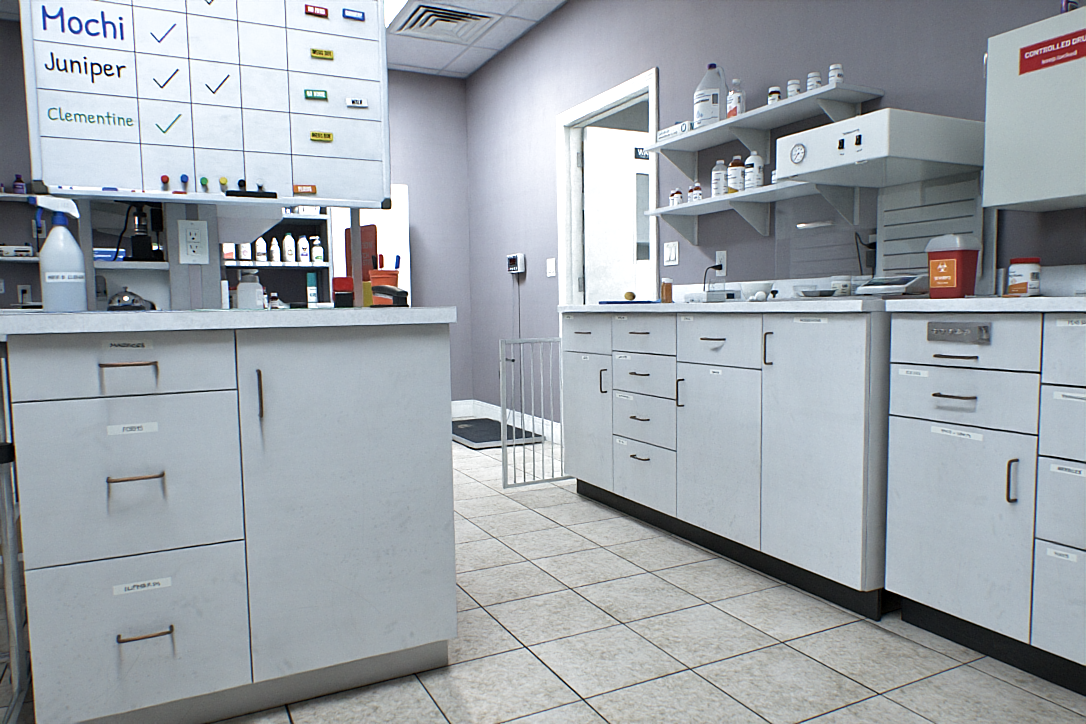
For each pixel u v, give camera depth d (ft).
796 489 7.607
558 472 13.683
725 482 8.571
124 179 6.101
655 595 7.837
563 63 15.422
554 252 16.198
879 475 6.961
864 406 6.819
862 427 6.847
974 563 6.201
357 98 6.869
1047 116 6.356
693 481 9.092
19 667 5.458
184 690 5.241
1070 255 7.072
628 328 10.177
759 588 7.981
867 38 8.927
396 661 6.186
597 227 15.844
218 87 6.364
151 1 6.102
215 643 5.312
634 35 13.147
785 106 9.175
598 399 10.976
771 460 7.900
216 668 5.327
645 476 10.000
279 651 5.515
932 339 6.407
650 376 9.777
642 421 9.995
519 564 8.844
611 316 10.547
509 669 6.290
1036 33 6.399
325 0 6.705
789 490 7.693
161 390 5.050
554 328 16.381
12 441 9.458
